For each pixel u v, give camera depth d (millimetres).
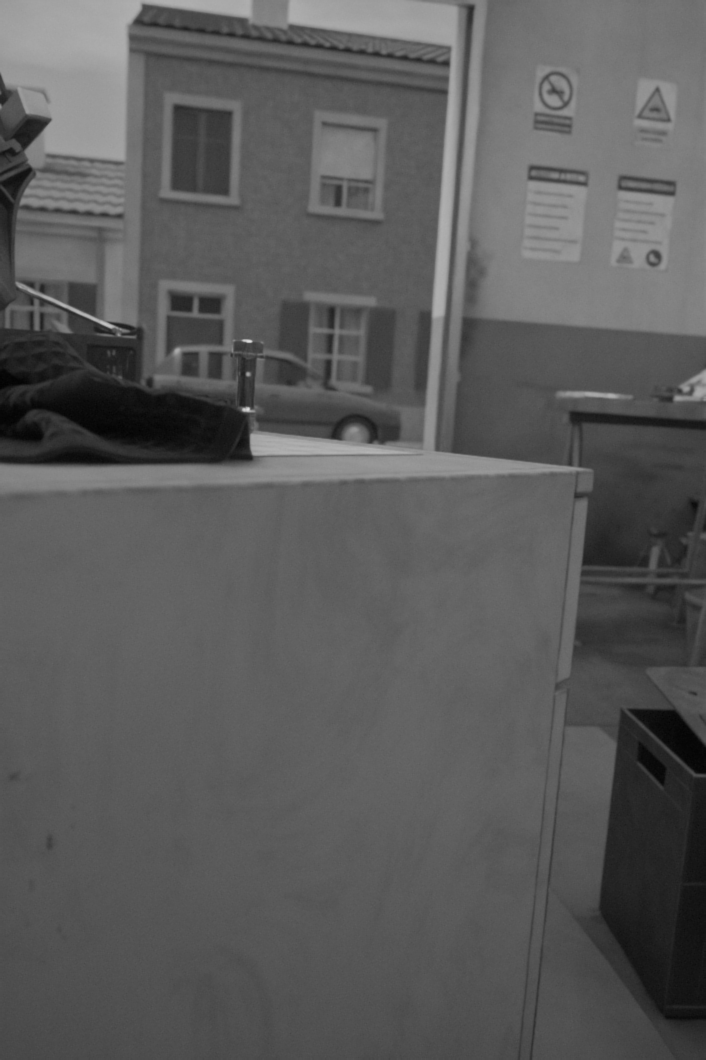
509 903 522
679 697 1352
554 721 533
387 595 401
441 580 428
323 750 385
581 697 2574
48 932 300
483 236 4209
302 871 387
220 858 351
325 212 15614
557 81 4157
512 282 4268
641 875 1320
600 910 1471
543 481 481
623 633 3341
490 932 511
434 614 428
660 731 1438
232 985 366
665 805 1253
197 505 318
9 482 288
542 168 4207
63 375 434
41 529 277
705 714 1304
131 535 300
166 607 315
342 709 390
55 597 283
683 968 1219
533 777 520
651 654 3076
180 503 313
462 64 4078
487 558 454
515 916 529
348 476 381
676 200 4349
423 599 420
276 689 360
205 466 386
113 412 397
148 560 307
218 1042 365
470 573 445
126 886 320
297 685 368
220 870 352
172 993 343
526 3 4079
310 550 362
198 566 322
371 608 394
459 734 459
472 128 4019
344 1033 426
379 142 15646
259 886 369
